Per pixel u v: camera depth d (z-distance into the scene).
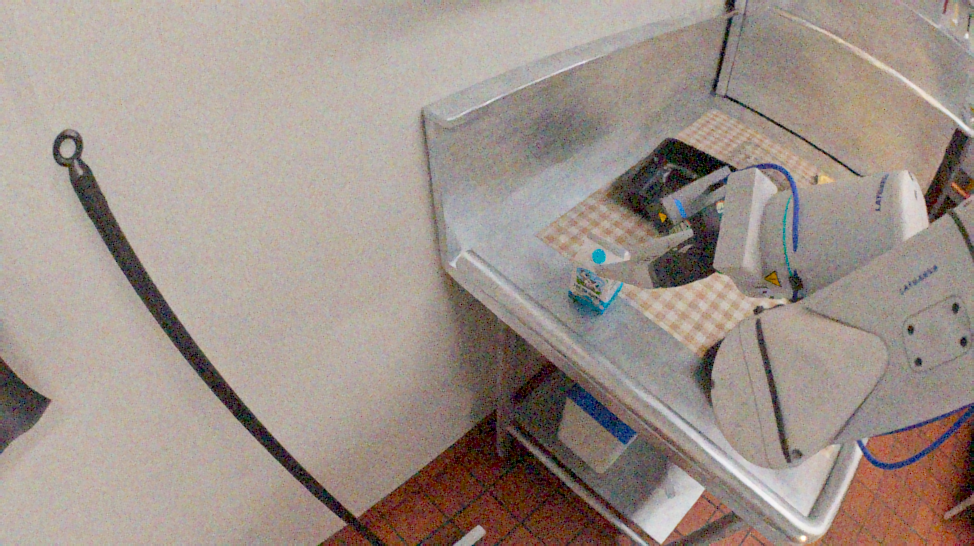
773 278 0.346
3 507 0.305
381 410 0.917
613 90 0.796
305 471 0.628
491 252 0.759
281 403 0.683
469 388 1.162
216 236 0.453
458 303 0.890
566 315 0.673
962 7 1.233
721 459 0.487
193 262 0.447
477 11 0.524
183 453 0.572
